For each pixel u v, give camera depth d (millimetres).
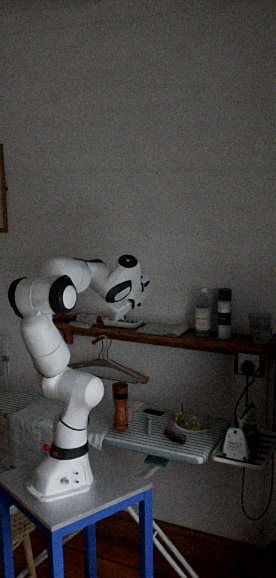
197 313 2530
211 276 2590
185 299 2667
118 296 2093
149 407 2615
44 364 1777
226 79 2394
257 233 2463
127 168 2664
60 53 2697
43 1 2581
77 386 1829
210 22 2377
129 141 2634
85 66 2655
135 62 2548
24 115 2846
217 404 2701
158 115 2550
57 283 1712
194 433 2356
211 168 2494
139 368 2845
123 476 1998
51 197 2871
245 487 2722
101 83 2637
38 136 2835
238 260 2522
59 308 1706
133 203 2685
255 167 2413
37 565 2779
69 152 2778
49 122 2793
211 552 2847
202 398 2728
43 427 2445
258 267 2490
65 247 2893
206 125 2467
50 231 2913
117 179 2697
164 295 2709
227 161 2458
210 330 2643
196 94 2459
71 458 1900
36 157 2864
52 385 1871
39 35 2725
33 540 3091
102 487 1932
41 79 2767
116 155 2675
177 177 2568
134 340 2804
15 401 2707
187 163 2536
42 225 2927
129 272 2079
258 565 2748
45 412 2575
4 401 2709
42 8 2643
